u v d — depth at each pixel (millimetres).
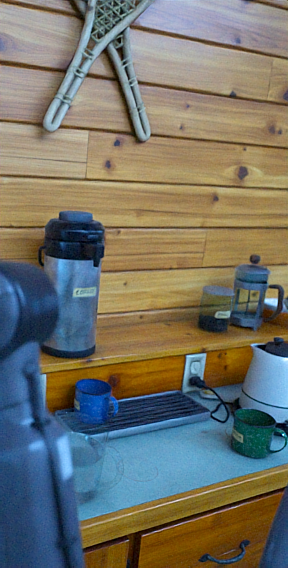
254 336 1409
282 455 1057
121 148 1296
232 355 1379
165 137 1348
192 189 1428
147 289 1457
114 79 1240
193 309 1555
